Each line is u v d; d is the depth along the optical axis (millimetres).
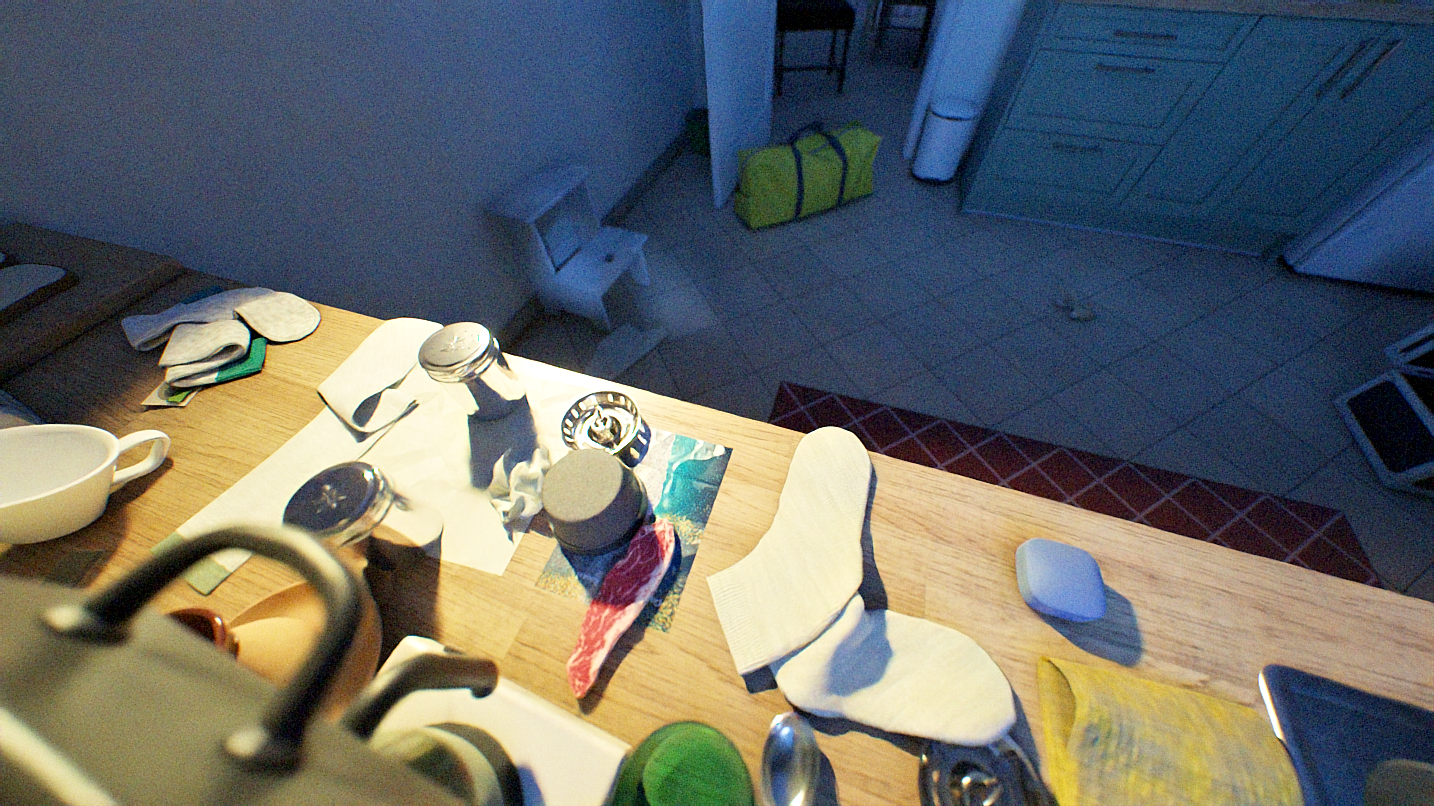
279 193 982
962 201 2309
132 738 95
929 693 304
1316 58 1509
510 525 396
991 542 382
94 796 78
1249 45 1528
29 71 668
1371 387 1454
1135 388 1604
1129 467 1408
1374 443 1413
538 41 1552
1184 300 1884
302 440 451
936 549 379
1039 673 321
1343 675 320
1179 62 1614
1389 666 323
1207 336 1755
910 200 2394
